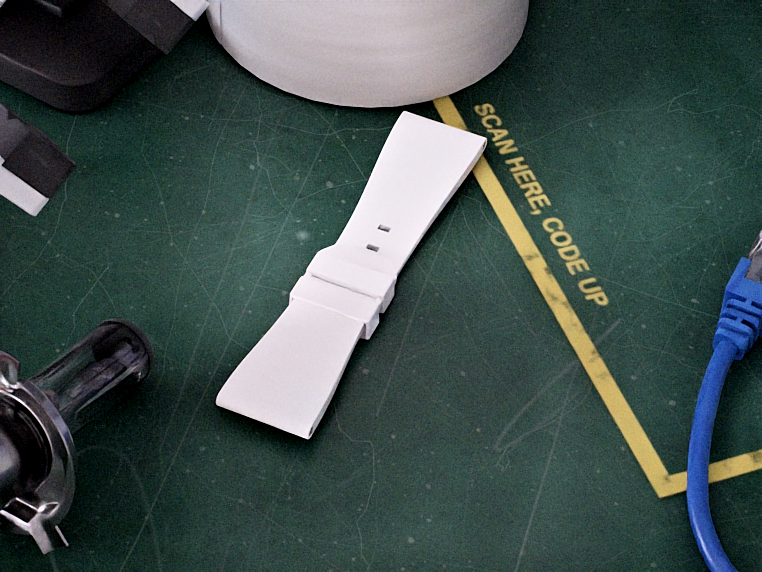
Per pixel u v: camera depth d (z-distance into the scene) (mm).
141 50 598
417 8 572
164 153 582
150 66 605
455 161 576
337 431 521
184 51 609
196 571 492
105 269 553
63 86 584
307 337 532
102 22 601
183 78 602
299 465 513
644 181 582
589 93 605
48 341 536
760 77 612
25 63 588
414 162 576
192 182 575
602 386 533
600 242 566
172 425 520
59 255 555
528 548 500
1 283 548
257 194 573
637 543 502
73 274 551
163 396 526
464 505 508
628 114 600
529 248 563
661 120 599
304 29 579
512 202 575
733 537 505
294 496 507
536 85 606
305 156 583
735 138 595
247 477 510
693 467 509
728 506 511
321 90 593
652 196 579
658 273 560
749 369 539
